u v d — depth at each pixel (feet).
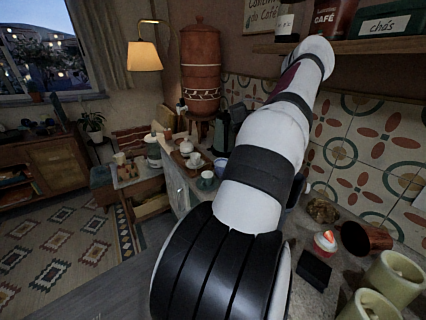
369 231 1.683
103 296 3.959
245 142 0.385
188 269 0.261
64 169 6.302
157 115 6.896
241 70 3.298
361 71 1.825
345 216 2.194
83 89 6.526
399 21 1.104
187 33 2.939
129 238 5.128
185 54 3.100
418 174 1.660
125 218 5.735
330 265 1.693
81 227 5.446
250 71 3.113
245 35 2.997
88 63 5.728
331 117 2.143
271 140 0.362
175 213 4.534
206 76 3.212
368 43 1.140
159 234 5.264
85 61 5.703
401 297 1.264
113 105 6.939
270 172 0.330
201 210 0.334
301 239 1.920
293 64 0.714
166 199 5.378
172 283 0.261
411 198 1.743
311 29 1.529
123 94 6.986
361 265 1.702
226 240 0.279
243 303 0.224
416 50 0.992
